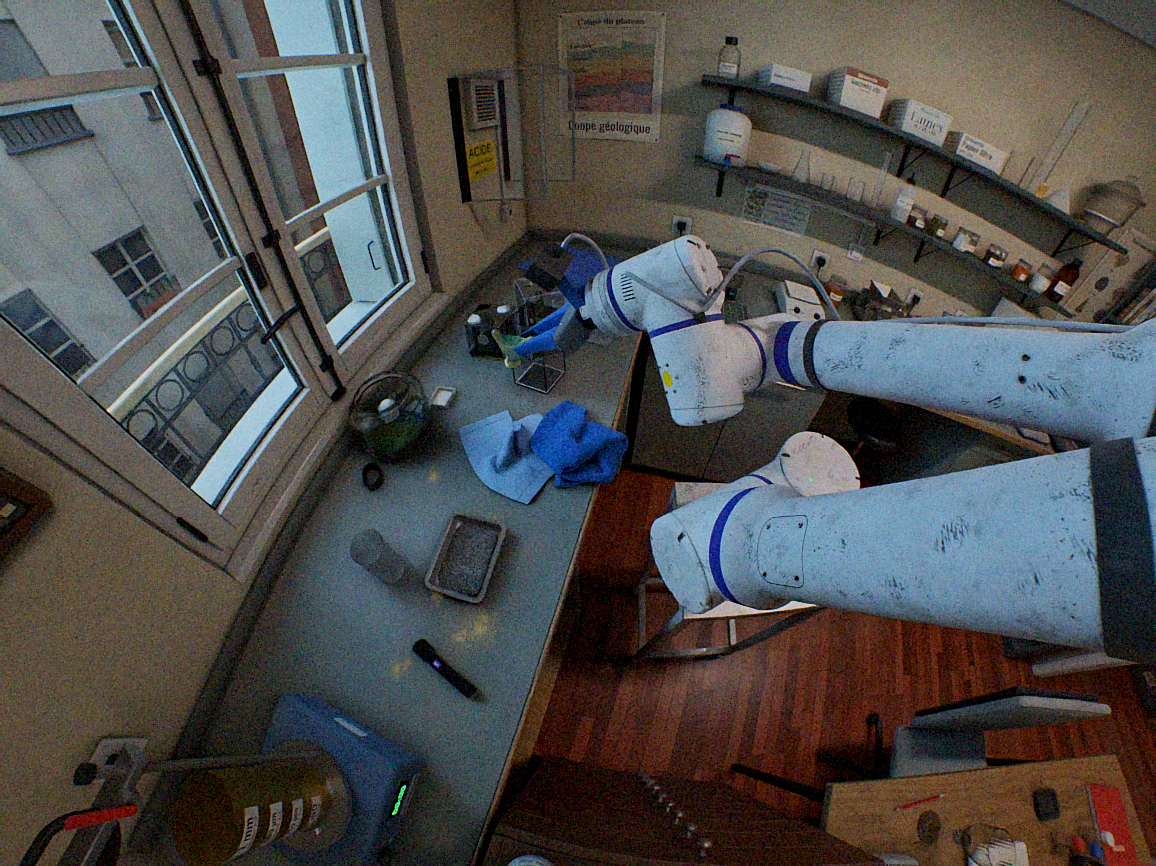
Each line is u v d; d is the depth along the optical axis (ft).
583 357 3.485
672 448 5.434
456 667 1.805
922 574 0.539
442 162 2.892
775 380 1.559
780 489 1.339
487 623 1.992
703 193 4.243
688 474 5.795
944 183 2.649
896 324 0.919
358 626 1.897
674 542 1.586
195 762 0.493
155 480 1.148
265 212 1.414
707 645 4.409
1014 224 2.447
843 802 1.387
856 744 3.115
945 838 1.000
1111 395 0.305
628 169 4.258
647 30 2.602
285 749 1.011
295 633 1.790
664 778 2.905
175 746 0.989
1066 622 0.241
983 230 2.762
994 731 2.581
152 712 0.916
